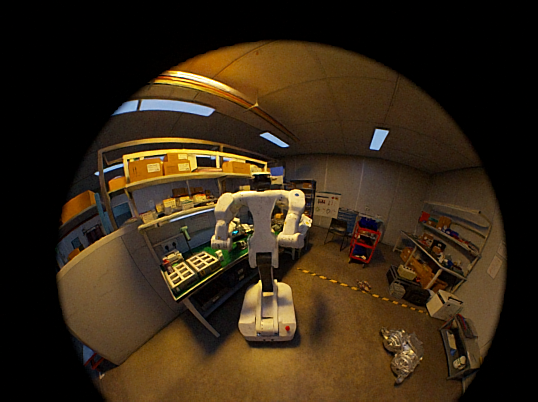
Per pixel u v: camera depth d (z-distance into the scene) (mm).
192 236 1160
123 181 389
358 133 1387
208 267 768
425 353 610
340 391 613
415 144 819
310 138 2096
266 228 730
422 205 2096
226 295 1345
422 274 1361
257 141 2335
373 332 1057
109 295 417
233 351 947
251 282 1837
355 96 481
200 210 928
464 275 629
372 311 1312
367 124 997
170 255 816
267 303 1130
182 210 870
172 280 613
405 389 410
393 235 3176
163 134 876
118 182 348
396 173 2167
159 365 611
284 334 916
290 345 1037
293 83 473
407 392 373
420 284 1289
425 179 1641
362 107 642
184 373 649
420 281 1395
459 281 750
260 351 975
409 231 2750
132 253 613
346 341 1025
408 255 2313
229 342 1023
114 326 423
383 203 2908
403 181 2157
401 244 3115
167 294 1022
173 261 817
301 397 613
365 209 3366
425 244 1620
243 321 900
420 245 1577
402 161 1744
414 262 1631
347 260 2446
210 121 1091
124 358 428
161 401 322
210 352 897
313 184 3746
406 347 645
